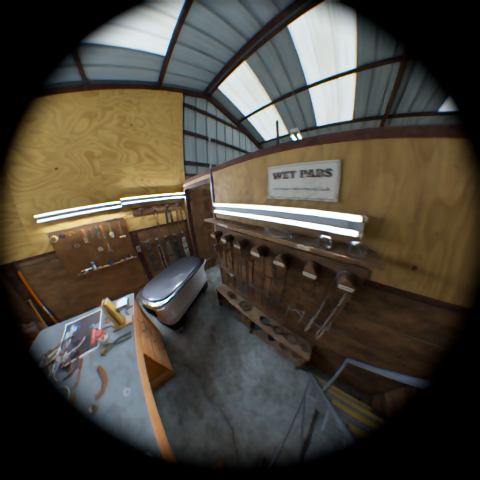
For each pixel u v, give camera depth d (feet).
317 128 7.322
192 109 5.812
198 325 4.460
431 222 0.660
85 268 3.257
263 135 10.388
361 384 1.325
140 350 1.565
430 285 0.670
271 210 2.342
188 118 5.867
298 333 2.855
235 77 4.707
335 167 1.467
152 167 5.179
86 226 3.231
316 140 1.546
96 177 3.262
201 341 3.721
